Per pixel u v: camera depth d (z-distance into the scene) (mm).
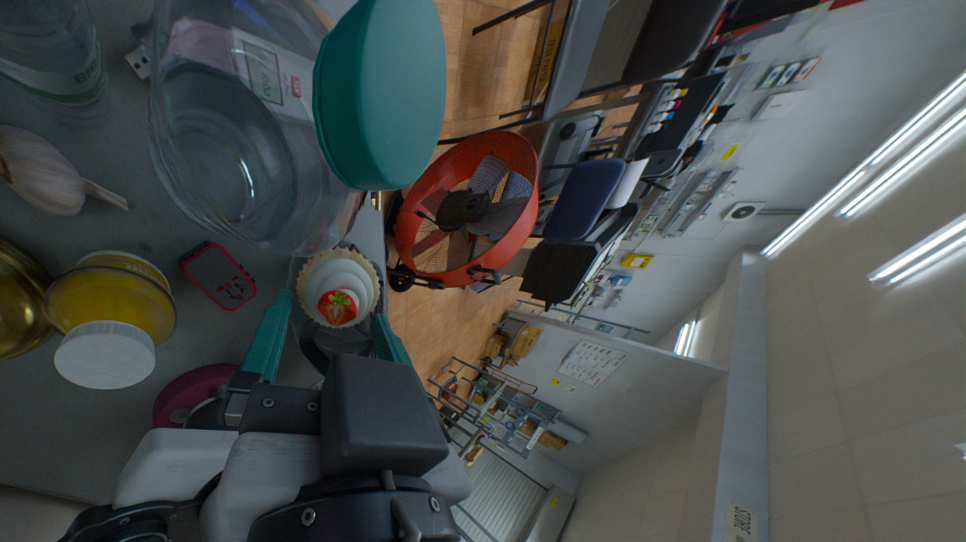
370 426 51
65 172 163
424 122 56
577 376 3739
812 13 1638
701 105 1343
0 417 229
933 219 1942
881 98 3120
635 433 3546
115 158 199
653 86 2220
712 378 2628
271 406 70
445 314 2491
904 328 1635
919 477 1181
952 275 1591
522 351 3848
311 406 75
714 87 1295
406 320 2010
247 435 61
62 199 167
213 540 198
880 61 3026
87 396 266
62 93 124
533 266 1774
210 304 304
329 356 346
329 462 51
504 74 1374
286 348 422
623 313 6284
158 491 190
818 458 1588
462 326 3032
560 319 7102
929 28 2786
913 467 1217
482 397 5352
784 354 2372
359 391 59
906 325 1636
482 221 1035
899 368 1519
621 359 3173
